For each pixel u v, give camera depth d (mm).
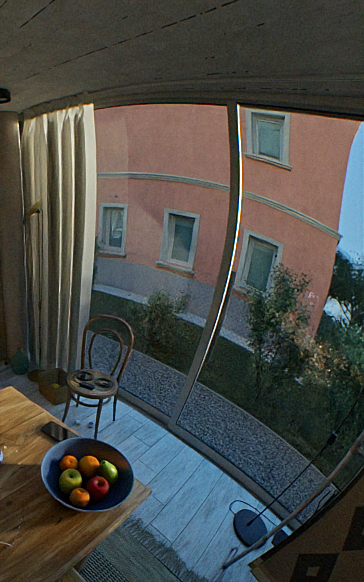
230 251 927
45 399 2486
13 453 977
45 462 839
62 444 881
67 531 759
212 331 1381
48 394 2519
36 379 2687
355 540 446
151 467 1873
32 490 863
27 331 2769
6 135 1045
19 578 674
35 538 750
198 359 1582
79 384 1814
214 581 1211
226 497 1639
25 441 1017
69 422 2246
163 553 1420
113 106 520
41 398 2499
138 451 1987
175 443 2031
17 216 1743
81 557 708
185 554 1402
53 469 869
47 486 780
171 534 1502
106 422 2231
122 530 1547
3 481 894
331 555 578
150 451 1982
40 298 2110
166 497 1688
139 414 2296
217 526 1496
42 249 1759
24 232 2089
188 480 1769
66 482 788
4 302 2483
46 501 832
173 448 1993
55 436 1014
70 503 798
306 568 720
